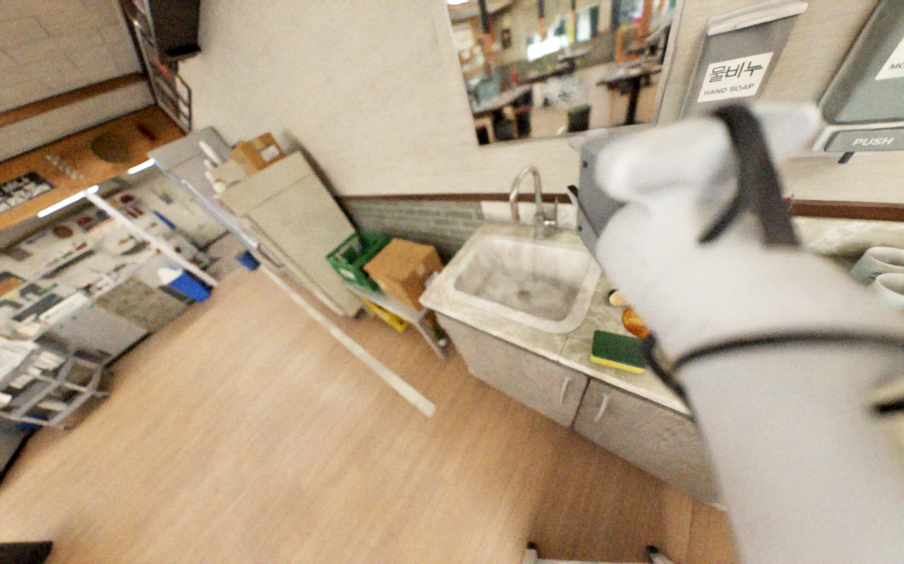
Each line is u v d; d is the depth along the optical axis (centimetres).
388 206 139.8
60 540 139.6
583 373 54.1
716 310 8.5
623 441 69.2
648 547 67.5
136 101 274.5
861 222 37.4
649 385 39.8
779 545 5.3
